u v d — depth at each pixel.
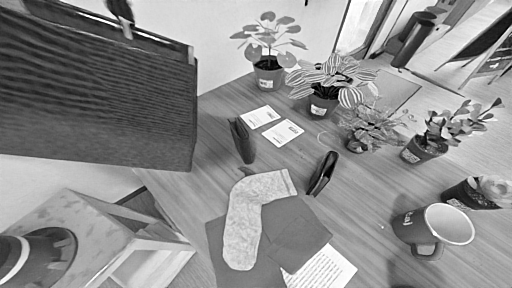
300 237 0.352
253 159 0.459
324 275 0.329
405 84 2.153
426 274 0.335
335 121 0.536
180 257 0.957
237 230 0.353
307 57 1.551
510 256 0.354
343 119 0.370
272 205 0.393
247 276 0.320
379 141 0.398
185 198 0.401
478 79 2.253
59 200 0.569
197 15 0.810
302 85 0.432
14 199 0.844
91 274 0.468
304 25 1.271
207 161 0.453
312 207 0.397
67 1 0.559
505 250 0.360
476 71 1.964
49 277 0.455
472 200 0.344
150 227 1.033
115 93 0.174
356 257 0.347
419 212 0.313
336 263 0.340
